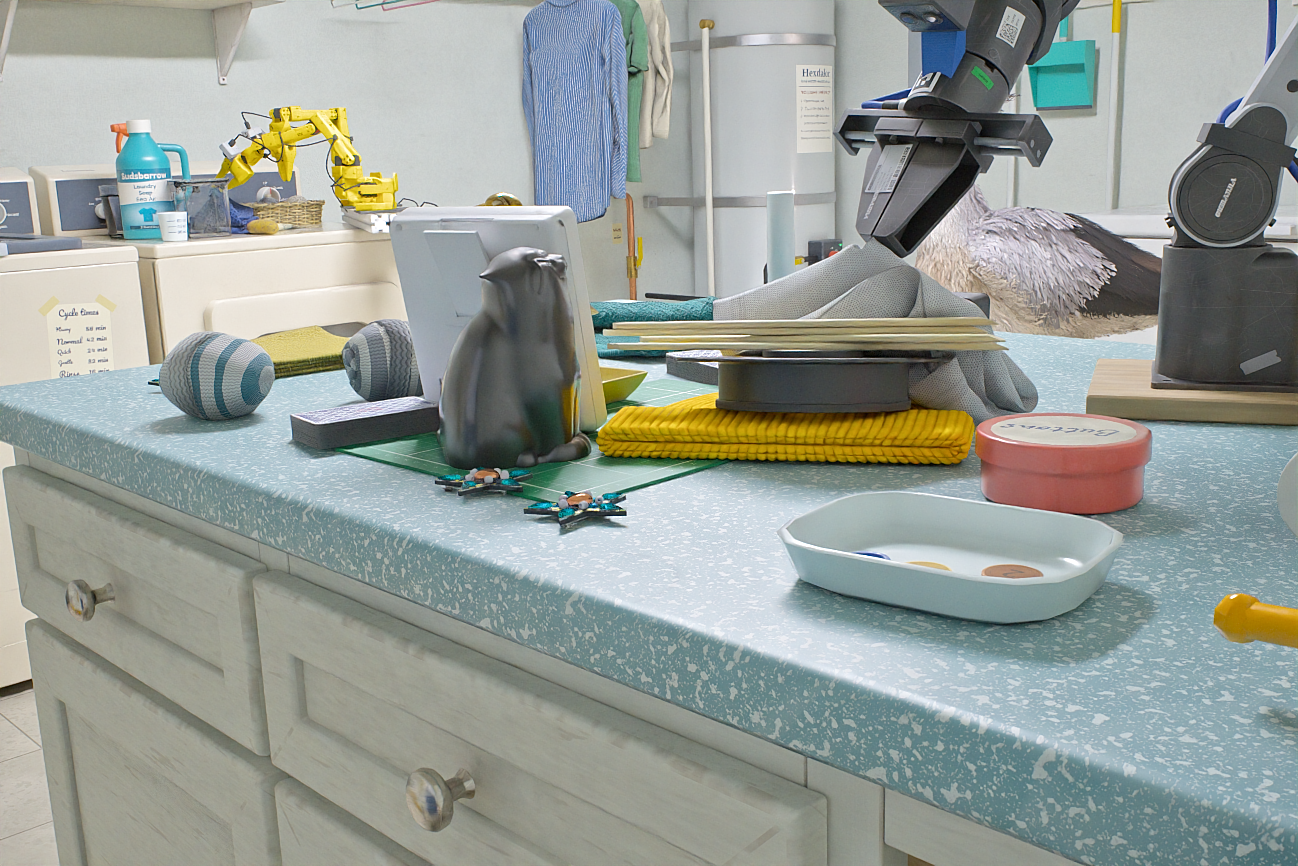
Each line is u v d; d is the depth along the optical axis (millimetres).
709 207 4644
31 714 2636
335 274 3103
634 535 620
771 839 492
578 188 4251
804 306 835
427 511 675
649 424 767
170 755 921
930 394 814
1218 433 789
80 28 3383
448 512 672
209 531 856
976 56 821
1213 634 474
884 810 477
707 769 518
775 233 1257
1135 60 4133
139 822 997
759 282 4660
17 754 2457
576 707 579
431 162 4190
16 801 2274
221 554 823
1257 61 3871
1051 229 2815
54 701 1091
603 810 570
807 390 744
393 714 697
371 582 665
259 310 2940
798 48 4505
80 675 1030
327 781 751
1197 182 815
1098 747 390
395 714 695
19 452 1103
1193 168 815
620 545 606
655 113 4206
